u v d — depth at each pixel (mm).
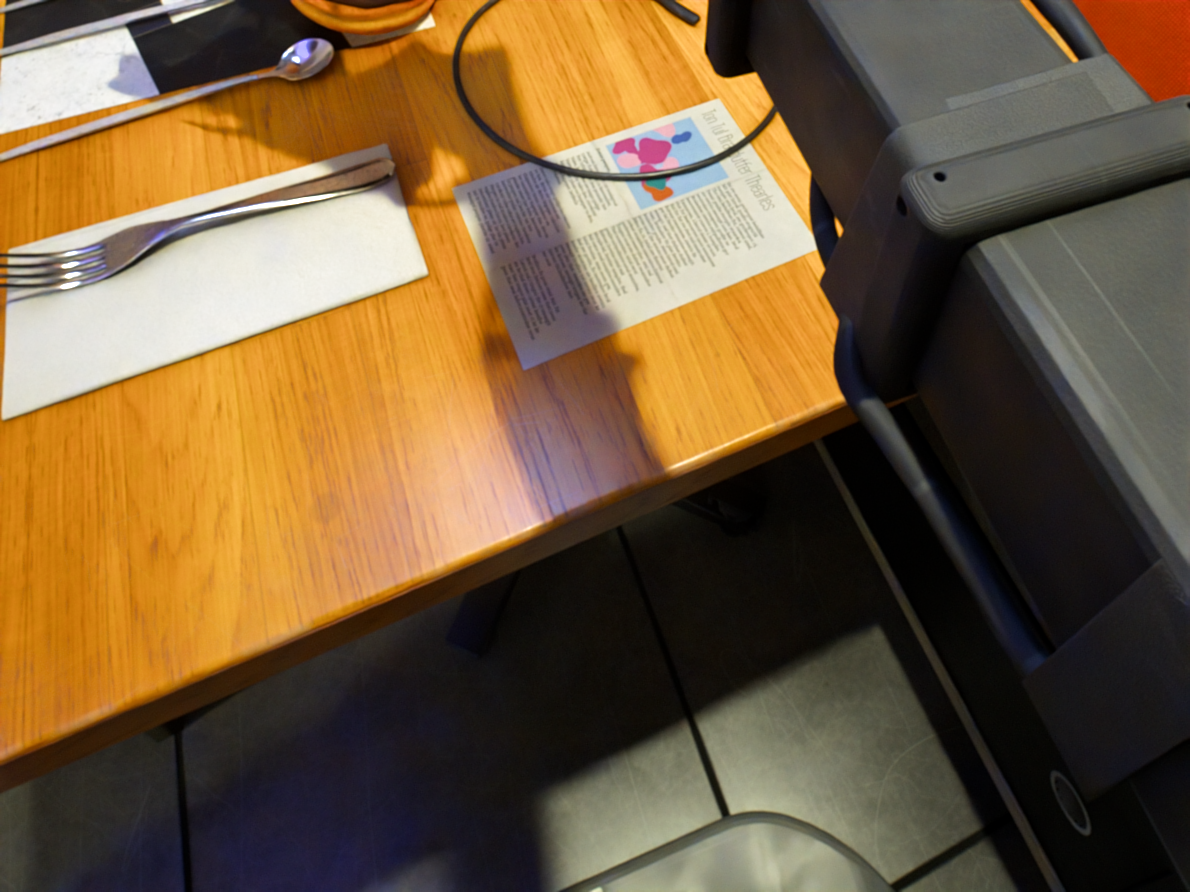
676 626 1101
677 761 1012
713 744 1024
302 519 461
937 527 166
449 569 450
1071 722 142
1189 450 133
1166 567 124
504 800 983
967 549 163
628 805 984
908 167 169
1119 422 135
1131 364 141
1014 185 155
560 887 938
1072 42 194
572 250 573
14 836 946
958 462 172
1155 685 127
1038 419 145
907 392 187
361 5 654
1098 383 139
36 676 412
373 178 594
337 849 950
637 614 1107
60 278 537
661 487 488
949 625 970
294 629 429
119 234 555
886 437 176
